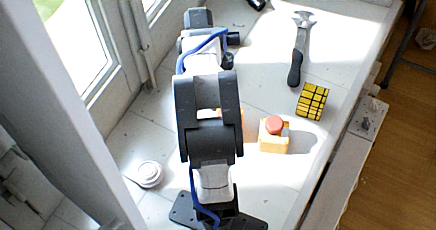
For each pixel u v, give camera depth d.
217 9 1.343
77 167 0.523
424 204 1.919
